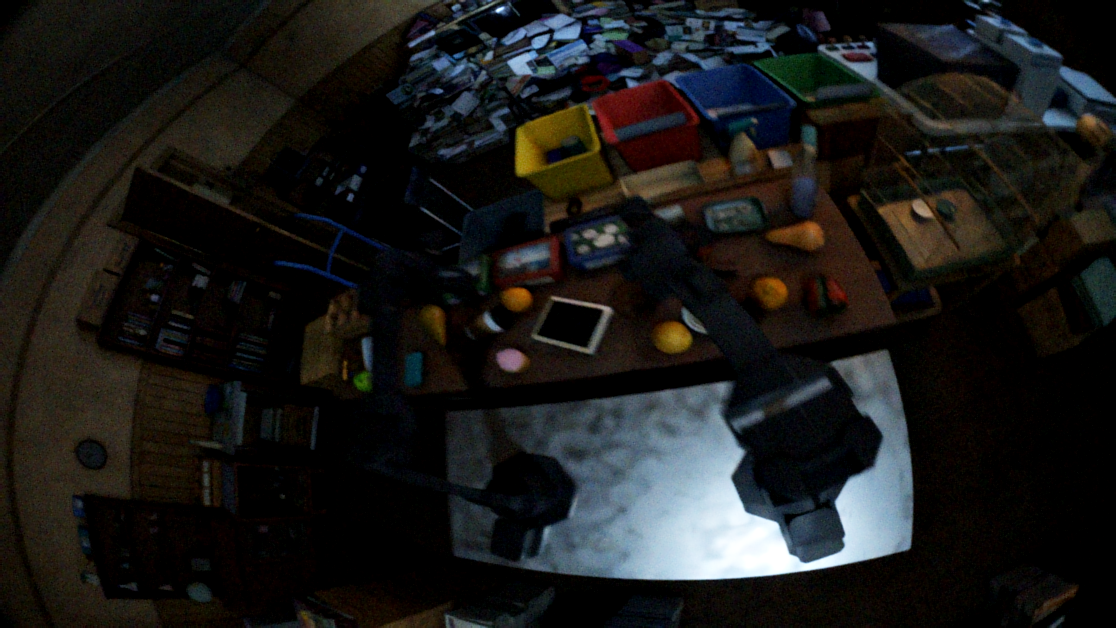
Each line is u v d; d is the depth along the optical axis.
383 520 1.790
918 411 0.855
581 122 1.232
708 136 1.077
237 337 2.120
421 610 0.922
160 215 1.576
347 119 3.252
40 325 0.860
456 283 0.587
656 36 1.845
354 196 3.279
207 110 2.011
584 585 1.176
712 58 1.724
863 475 0.428
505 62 2.358
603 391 1.069
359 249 3.020
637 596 1.044
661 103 1.120
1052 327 0.469
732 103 1.063
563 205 1.262
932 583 0.488
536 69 2.380
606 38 1.963
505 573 1.347
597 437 0.697
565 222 1.157
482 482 0.775
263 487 2.100
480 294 0.944
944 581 0.458
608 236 0.776
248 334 2.214
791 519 0.430
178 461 1.586
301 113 3.079
